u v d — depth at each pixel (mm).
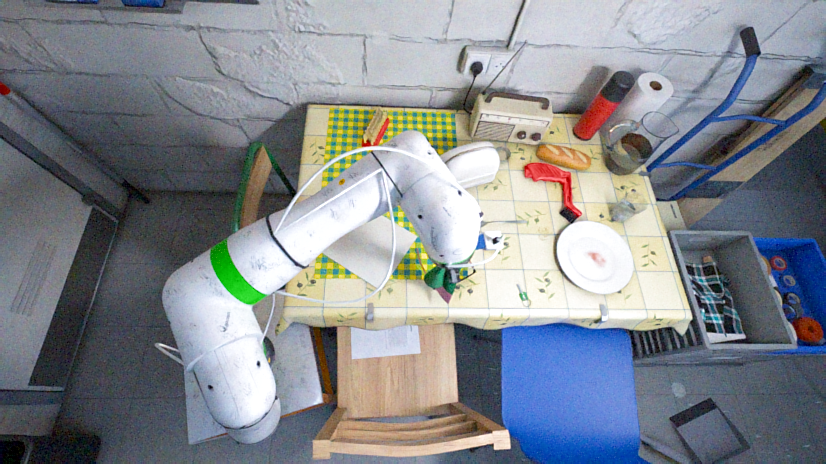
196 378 629
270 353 1165
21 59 1241
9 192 1354
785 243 1417
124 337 1716
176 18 1111
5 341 1350
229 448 1568
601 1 1072
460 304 1117
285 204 2033
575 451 1212
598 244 1218
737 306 1380
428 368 1310
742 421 1732
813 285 1404
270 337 1213
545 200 1279
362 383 1278
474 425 923
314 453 765
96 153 1713
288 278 660
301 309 1083
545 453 1164
